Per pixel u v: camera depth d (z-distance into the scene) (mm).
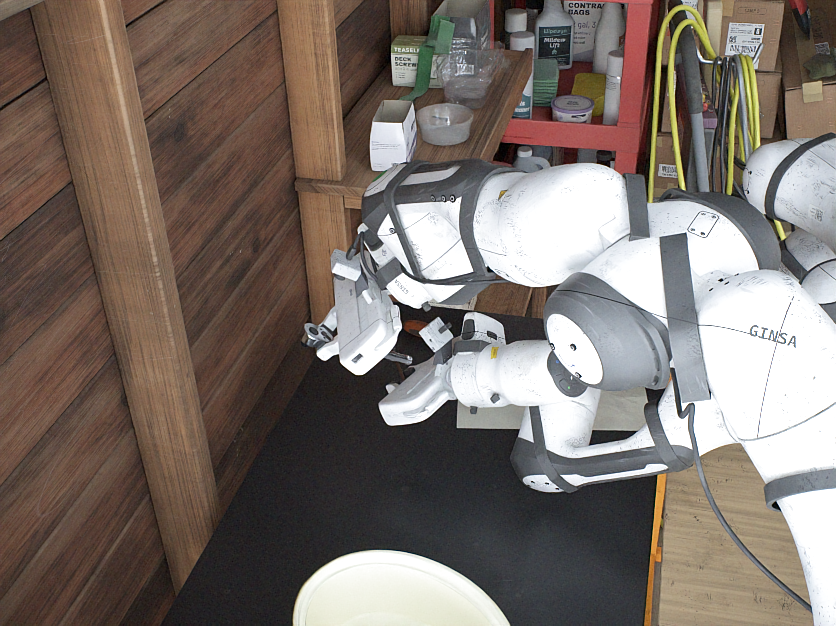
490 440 1508
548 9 2995
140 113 1120
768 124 2833
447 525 1367
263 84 1661
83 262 1204
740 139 2522
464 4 2308
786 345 734
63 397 1197
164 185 1375
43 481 1176
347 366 1274
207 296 1549
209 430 1614
